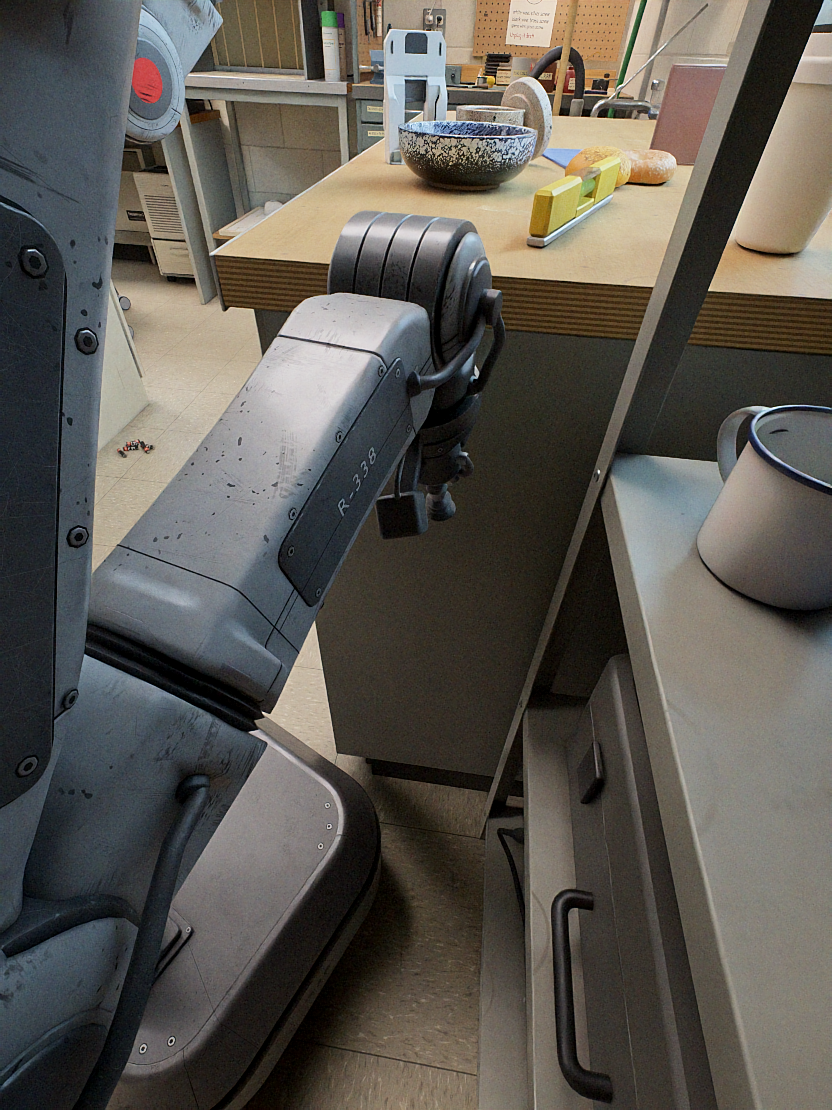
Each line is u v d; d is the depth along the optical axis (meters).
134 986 0.118
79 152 0.078
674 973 0.310
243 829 0.701
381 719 0.864
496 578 0.597
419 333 0.220
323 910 0.667
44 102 0.072
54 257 0.078
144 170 2.698
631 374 0.348
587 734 0.505
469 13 2.378
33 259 0.075
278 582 0.175
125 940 0.130
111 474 1.699
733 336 0.387
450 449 0.337
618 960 0.369
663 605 0.290
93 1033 0.119
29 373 0.080
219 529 0.166
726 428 0.329
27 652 0.092
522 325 0.402
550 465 0.484
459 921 0.855
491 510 0.530
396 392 0.216
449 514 0.412
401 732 0.885
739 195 0.286
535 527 0.538
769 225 0.423
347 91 2.175
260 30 2.427
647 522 0.341
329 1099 0.709
